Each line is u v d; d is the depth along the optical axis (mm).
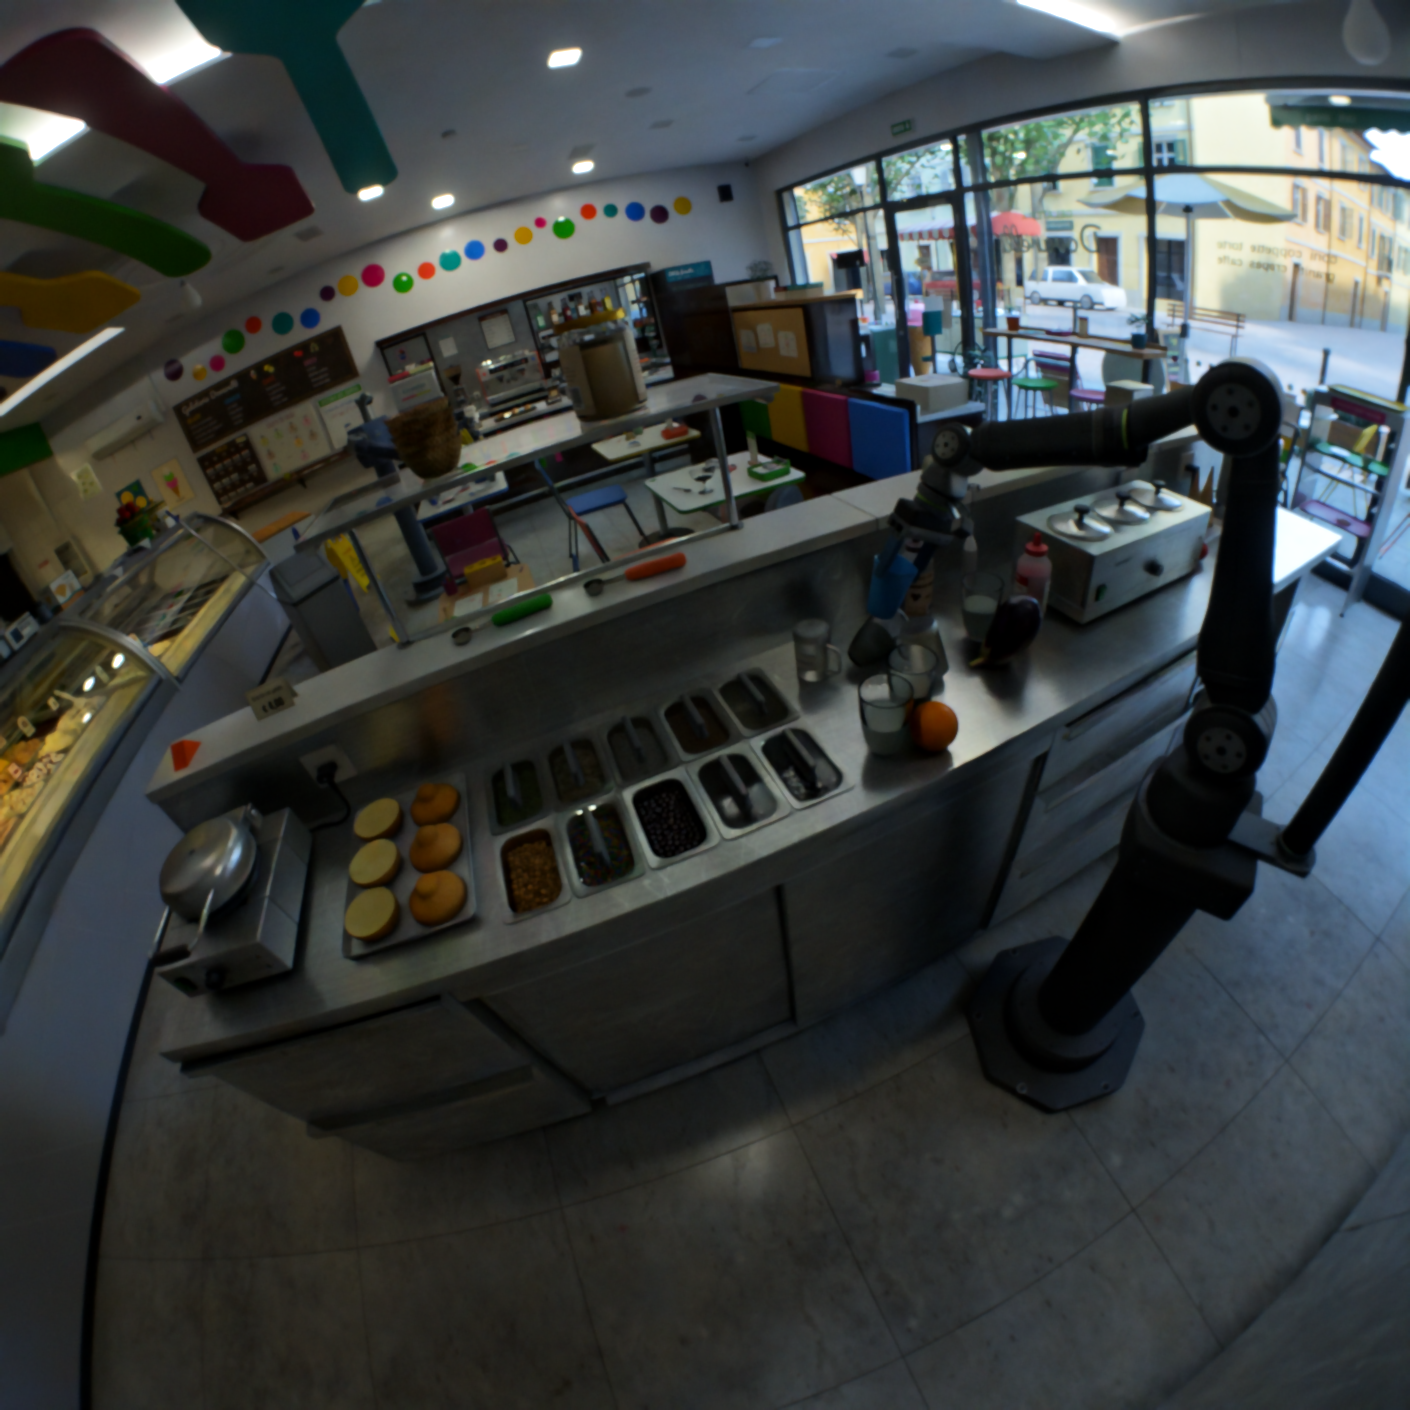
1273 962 1041
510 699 1038
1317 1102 731
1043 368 4033
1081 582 940
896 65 2696
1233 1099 852
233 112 1395
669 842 859
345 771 999
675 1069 1256
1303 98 1194
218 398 5322
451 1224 1101
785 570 1064
